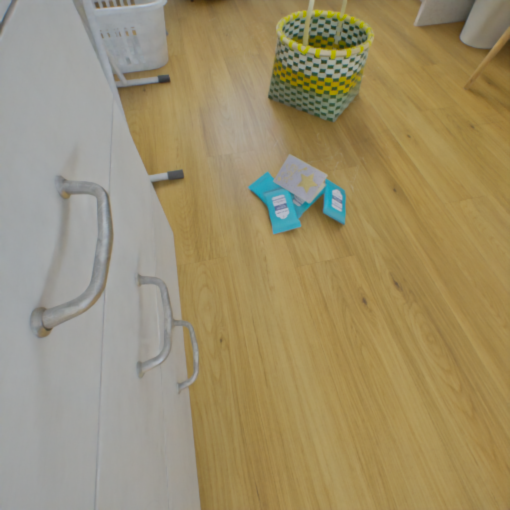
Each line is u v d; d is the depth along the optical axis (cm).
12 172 19.7
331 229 94.0
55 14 31.9
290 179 95.2
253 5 184.8
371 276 85.2
